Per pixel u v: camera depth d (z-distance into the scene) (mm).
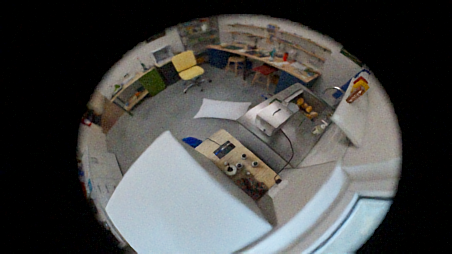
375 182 154
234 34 1317
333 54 702
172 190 275
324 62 969
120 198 253
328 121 805
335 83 1175
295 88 898
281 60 1260
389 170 107
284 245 219
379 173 143
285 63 1231
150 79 1452
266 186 717
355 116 272
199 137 1687
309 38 682
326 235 179
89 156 755
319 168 425
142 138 1692
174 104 1876
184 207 263
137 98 1683
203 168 318
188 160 297
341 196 254
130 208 247
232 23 951
